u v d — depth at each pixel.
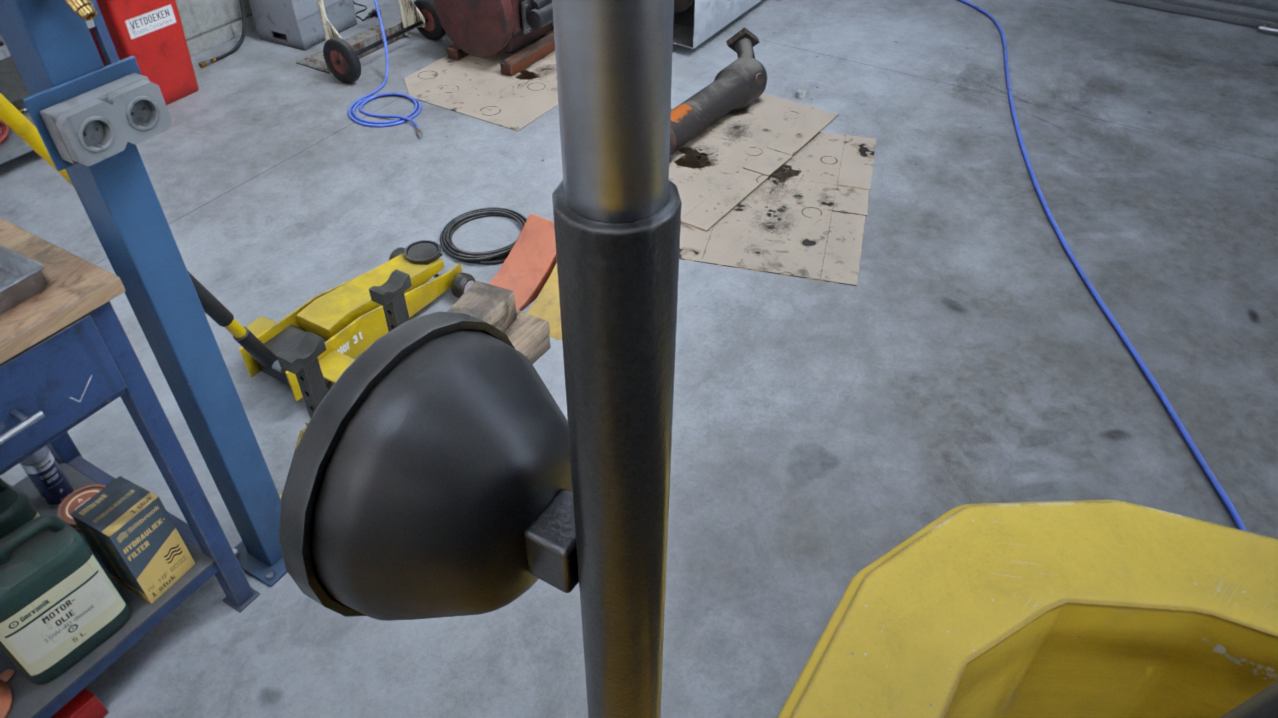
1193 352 2.575
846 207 3.125
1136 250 2.954
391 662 1.833
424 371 0.294
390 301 2.033
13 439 1.337
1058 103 3.750
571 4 0.168
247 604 1.926
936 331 2.635
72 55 1.251
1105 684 0.993
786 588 1.973
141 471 2.207
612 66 0.173
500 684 1.799
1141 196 3.206
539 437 0.302
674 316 0.225
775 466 2.238
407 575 0.290
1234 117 3.670
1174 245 2.979
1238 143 3.506
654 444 0.245
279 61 3.991
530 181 3.246
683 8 4.074
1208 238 3.012
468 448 0.288
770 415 2.371
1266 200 3.195
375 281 2.557
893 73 3.955
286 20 4.015
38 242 1.452
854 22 4.386
